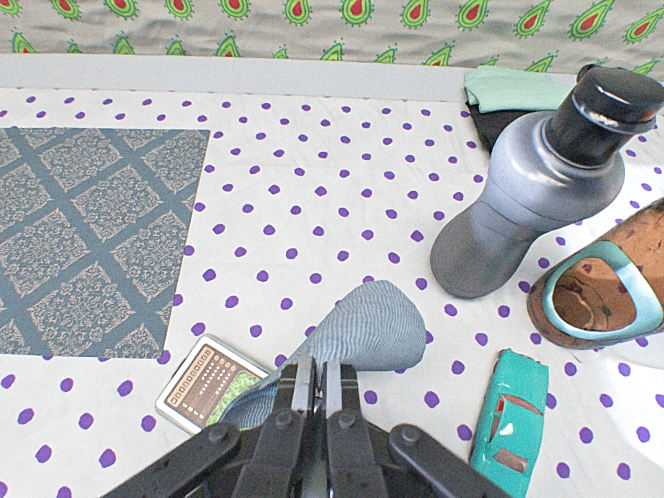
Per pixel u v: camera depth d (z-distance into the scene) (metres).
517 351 0.304
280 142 0.406
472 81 0.439
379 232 0.355
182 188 0.371
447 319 0.316
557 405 0.284
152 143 0.399
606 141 0.150
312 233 0.351
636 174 0.402
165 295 0.317
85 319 0.304
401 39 0.448
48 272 0.323
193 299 0.317
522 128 0.184
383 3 0.408
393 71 0.472
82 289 0.317
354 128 0.420
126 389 0.280
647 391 0.291
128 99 0.432
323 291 0.322
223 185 0.376
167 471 0.082
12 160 0.383
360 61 0.479
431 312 0.318
